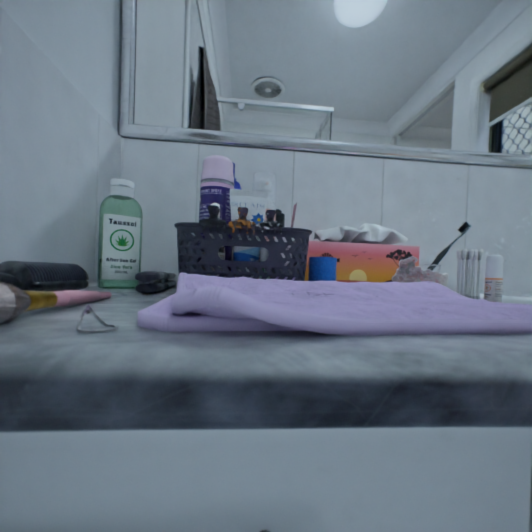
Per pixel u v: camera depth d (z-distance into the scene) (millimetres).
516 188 671
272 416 123
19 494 138
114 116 577
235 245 386
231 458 146
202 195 445
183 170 606
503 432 159
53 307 233
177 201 605
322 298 264
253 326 173
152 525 144
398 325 174
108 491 141
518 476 160
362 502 153
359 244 516
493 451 159
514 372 134
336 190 634
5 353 118
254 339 151
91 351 123
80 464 140
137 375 118
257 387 122
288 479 149
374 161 641
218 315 162
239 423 122
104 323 167
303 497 150
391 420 127
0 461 137
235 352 129
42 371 115
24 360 117
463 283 384
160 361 122
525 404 133
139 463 142
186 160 606
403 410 128
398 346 147
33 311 210
